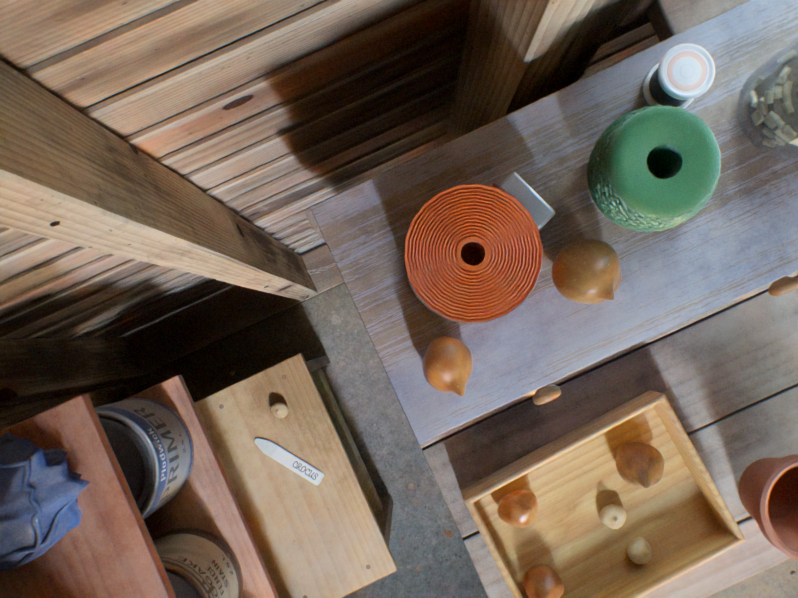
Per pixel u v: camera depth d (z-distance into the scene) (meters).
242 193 1.037
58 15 0.468
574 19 0.582
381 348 0.609
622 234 0.613
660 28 0.645
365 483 1.583
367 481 1.585
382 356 0.609
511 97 0.732
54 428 0.814
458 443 0.902
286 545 1.300
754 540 0.898
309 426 1.308
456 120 1.051
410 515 1.750
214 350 1.766
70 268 1.020
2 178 0.405
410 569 1.745
